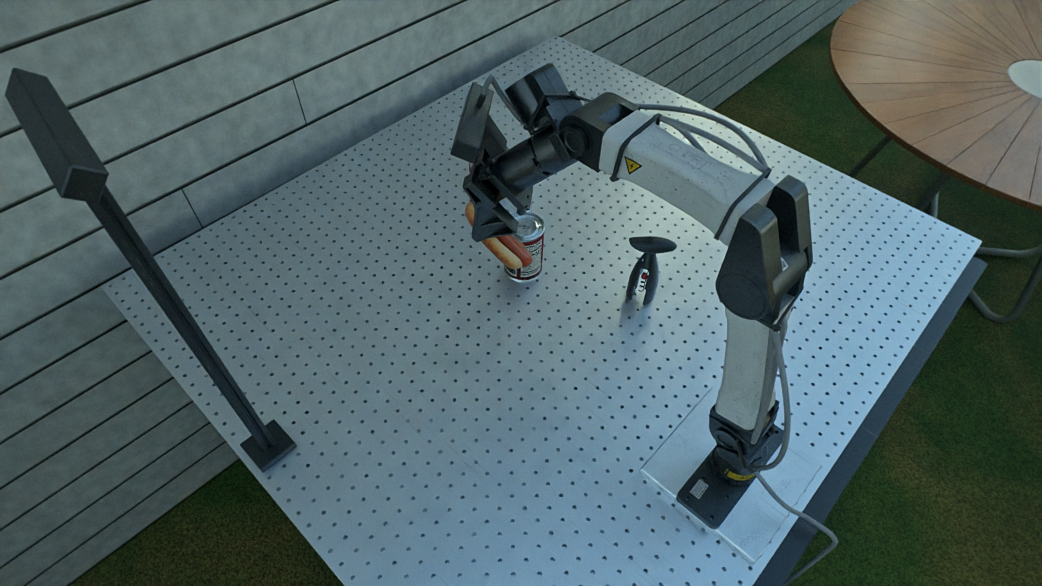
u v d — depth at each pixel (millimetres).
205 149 1232
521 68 1618
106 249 1198
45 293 1159
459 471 928
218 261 1186
